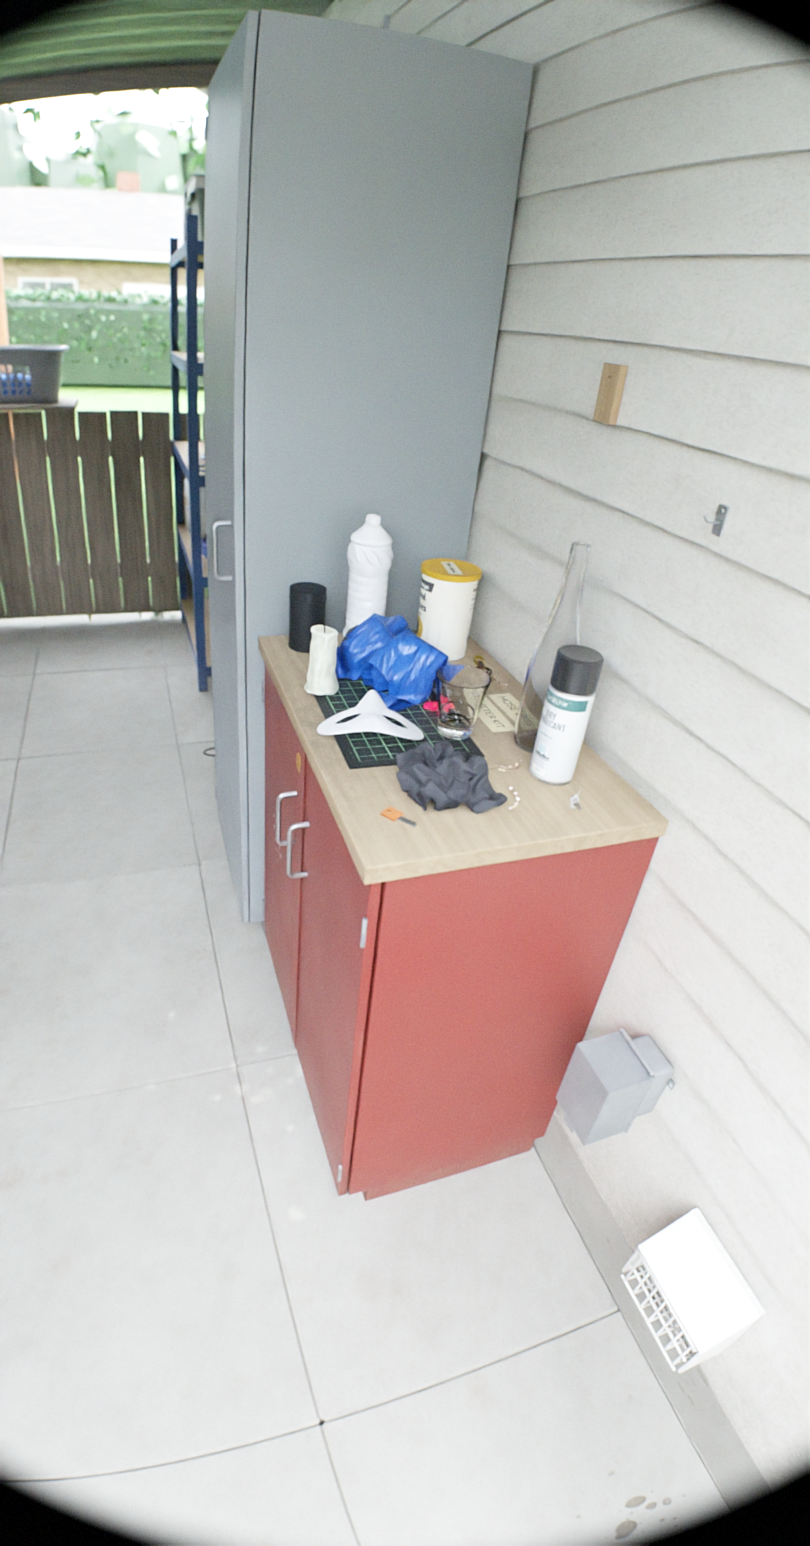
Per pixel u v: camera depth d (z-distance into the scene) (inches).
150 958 72.33
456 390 52.75
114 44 84.07
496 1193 55.09
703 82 30.32
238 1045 64.72
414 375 51.18
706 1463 38.54
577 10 37.20
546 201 44.39
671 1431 40.64
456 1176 56.07
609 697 44.54
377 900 35.66
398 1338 45.35
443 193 45.11
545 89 42.05
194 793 97.62
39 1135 54.91
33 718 110.40
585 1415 41.64
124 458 131.79
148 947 73.55
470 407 53.79
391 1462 38.67
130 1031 64.65
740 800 35.27
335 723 45.28
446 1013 42.71
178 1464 37.12
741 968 36.20
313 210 43.32
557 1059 50.47
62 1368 40.95
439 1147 51.76
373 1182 51.43
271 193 42.03
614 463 41.60
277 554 54.89
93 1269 46.84
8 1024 63.49
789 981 32.94
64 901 77.79
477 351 51.68
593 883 40.79
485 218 46.79
